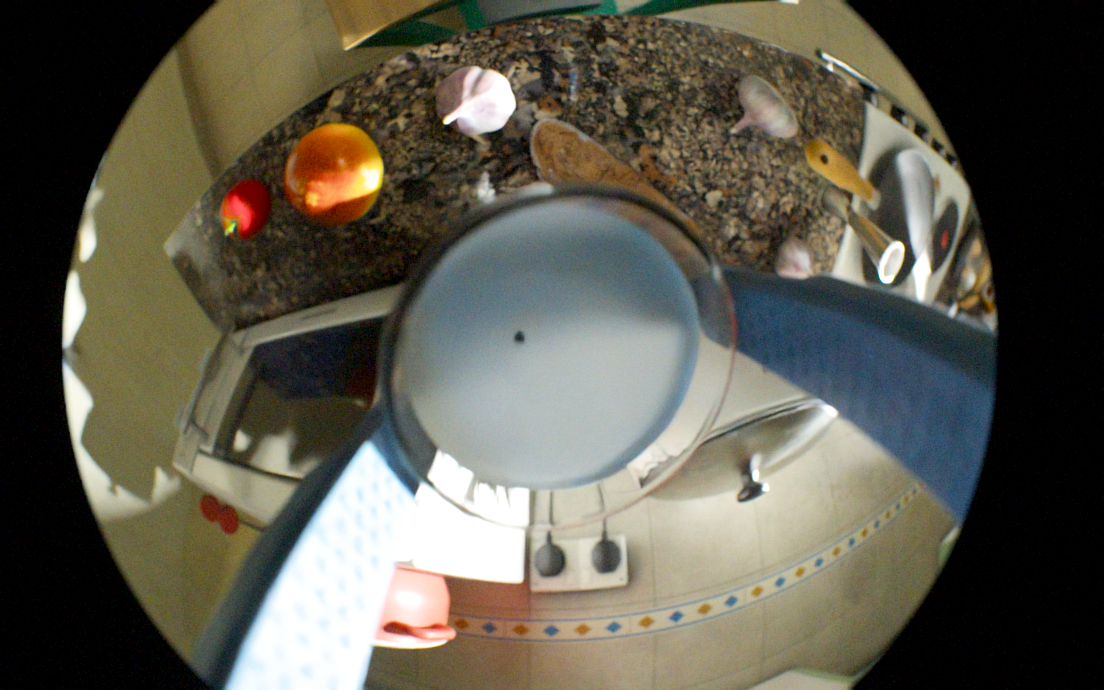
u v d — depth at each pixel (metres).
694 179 0.247
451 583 0.464
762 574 0.352
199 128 0.567
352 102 0.190
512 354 0.069
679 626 0.342
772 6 0.338
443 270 0.060
